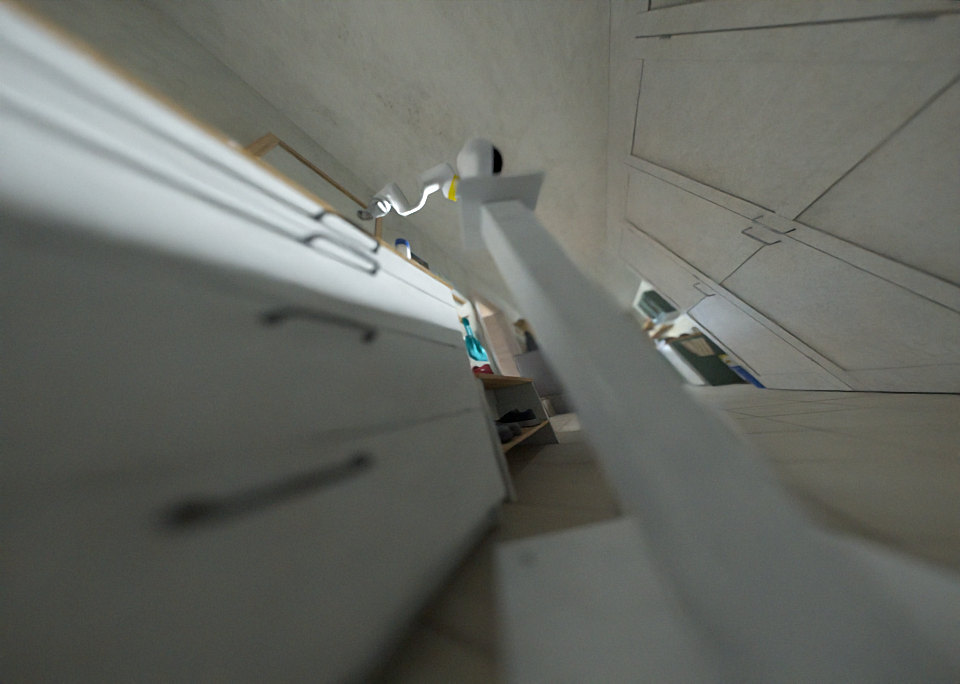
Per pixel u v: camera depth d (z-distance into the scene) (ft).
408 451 0.978
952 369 2.184
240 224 0.905
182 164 0.846
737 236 3.413
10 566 0.327
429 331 1.683
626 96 3.707
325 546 0.607
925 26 1.409
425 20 2.954
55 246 0.509
